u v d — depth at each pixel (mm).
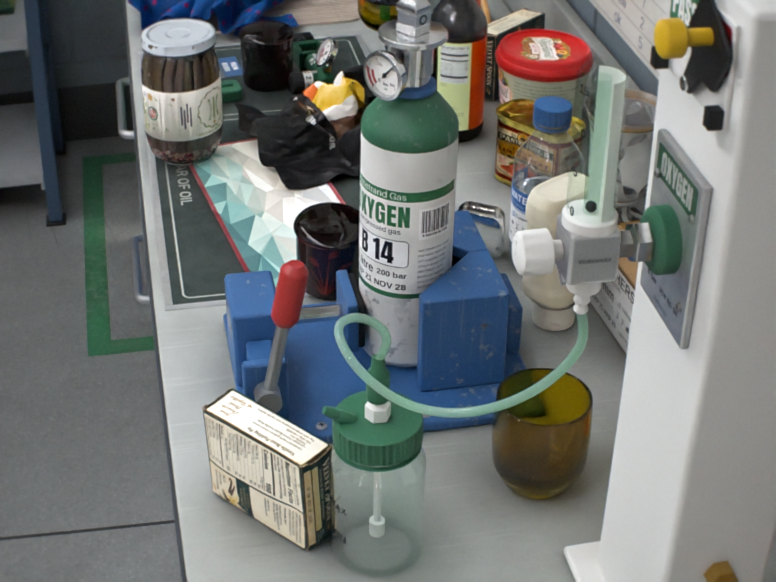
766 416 839
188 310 1348
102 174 3452
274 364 1137
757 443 851
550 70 1560
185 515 1105
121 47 3490
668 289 835
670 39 712
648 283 869
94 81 3527
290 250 1434
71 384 2731
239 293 1219
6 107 3463
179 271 1405
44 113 3086
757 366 815
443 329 1192
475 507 1116
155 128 1554
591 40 1680
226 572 1052
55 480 2490
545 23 1837
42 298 2986
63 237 3199
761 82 706
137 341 2855
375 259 1196
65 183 3414
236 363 1216
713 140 758
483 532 1091
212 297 1366
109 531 2381
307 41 1827
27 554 2327
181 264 1416
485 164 1598
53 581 2274
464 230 1270
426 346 1198
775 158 735
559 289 1289
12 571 2291
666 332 862
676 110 806
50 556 2325
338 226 1328
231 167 1582
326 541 1082
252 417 1071
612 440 1186
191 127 1547
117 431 2611
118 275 3064
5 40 2974
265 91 1757
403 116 1122
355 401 1020
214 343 1303
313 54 1792
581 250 799
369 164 1153
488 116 1701
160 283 1388
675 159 801
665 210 812
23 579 2276
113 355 2814
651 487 915
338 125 1600
